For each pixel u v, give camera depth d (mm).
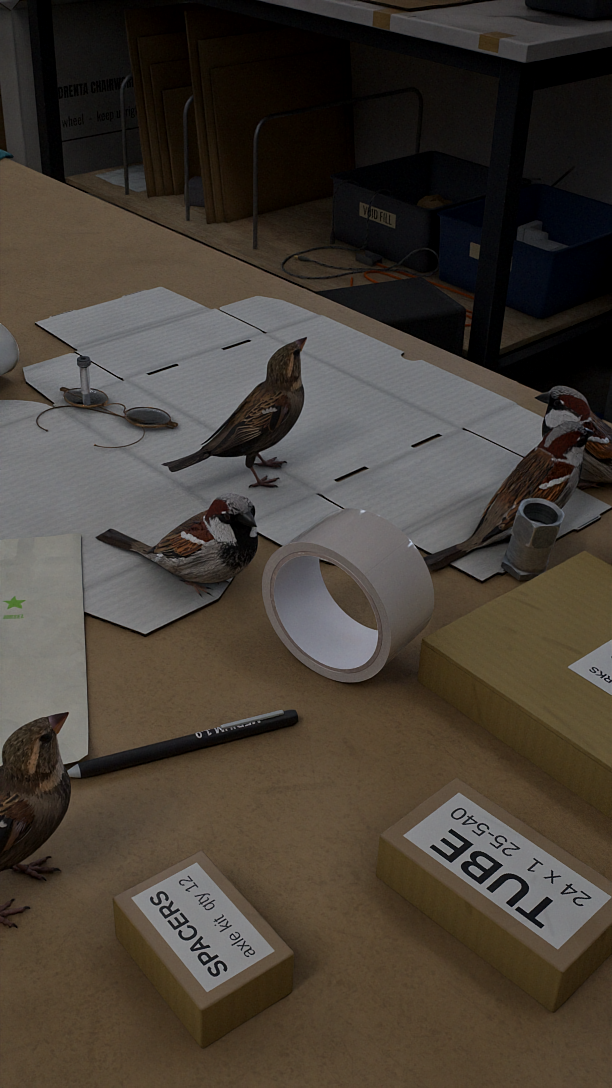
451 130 3465
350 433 998
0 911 582
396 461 962
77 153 3881
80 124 3844
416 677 742
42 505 888
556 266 2781
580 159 3182
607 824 645
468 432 1007
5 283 1254
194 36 3124
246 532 760
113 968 559
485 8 2489
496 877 573
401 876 593
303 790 659
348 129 3564
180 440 978
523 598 759
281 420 895
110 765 660
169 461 949
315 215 3431
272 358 890
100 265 1306
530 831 599
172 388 1057
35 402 1025
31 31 3419
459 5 2508
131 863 612
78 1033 530
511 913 556
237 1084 513
